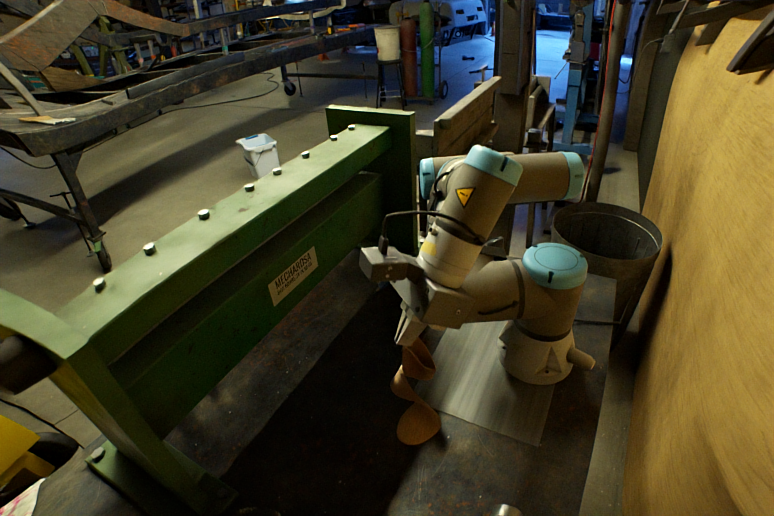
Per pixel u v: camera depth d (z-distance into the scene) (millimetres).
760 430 691
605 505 1226
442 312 444
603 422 1495
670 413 1030
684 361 1038
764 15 1288
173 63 4382
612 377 1667
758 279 768
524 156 514
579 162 504
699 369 916
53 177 4293
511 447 557
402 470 542
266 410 634
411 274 449
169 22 2938
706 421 824
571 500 479
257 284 600
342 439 586
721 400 787
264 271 607
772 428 673
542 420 586
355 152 704
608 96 2197
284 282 655
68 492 531
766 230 793
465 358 693
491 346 712
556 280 541
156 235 2937
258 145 3392
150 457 394
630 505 1143
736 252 874
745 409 722
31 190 3985
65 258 2769
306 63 8777
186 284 451
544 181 503
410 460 553
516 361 640
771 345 697
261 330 631
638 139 3592
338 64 8356
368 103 5585
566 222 1784
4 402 1753
